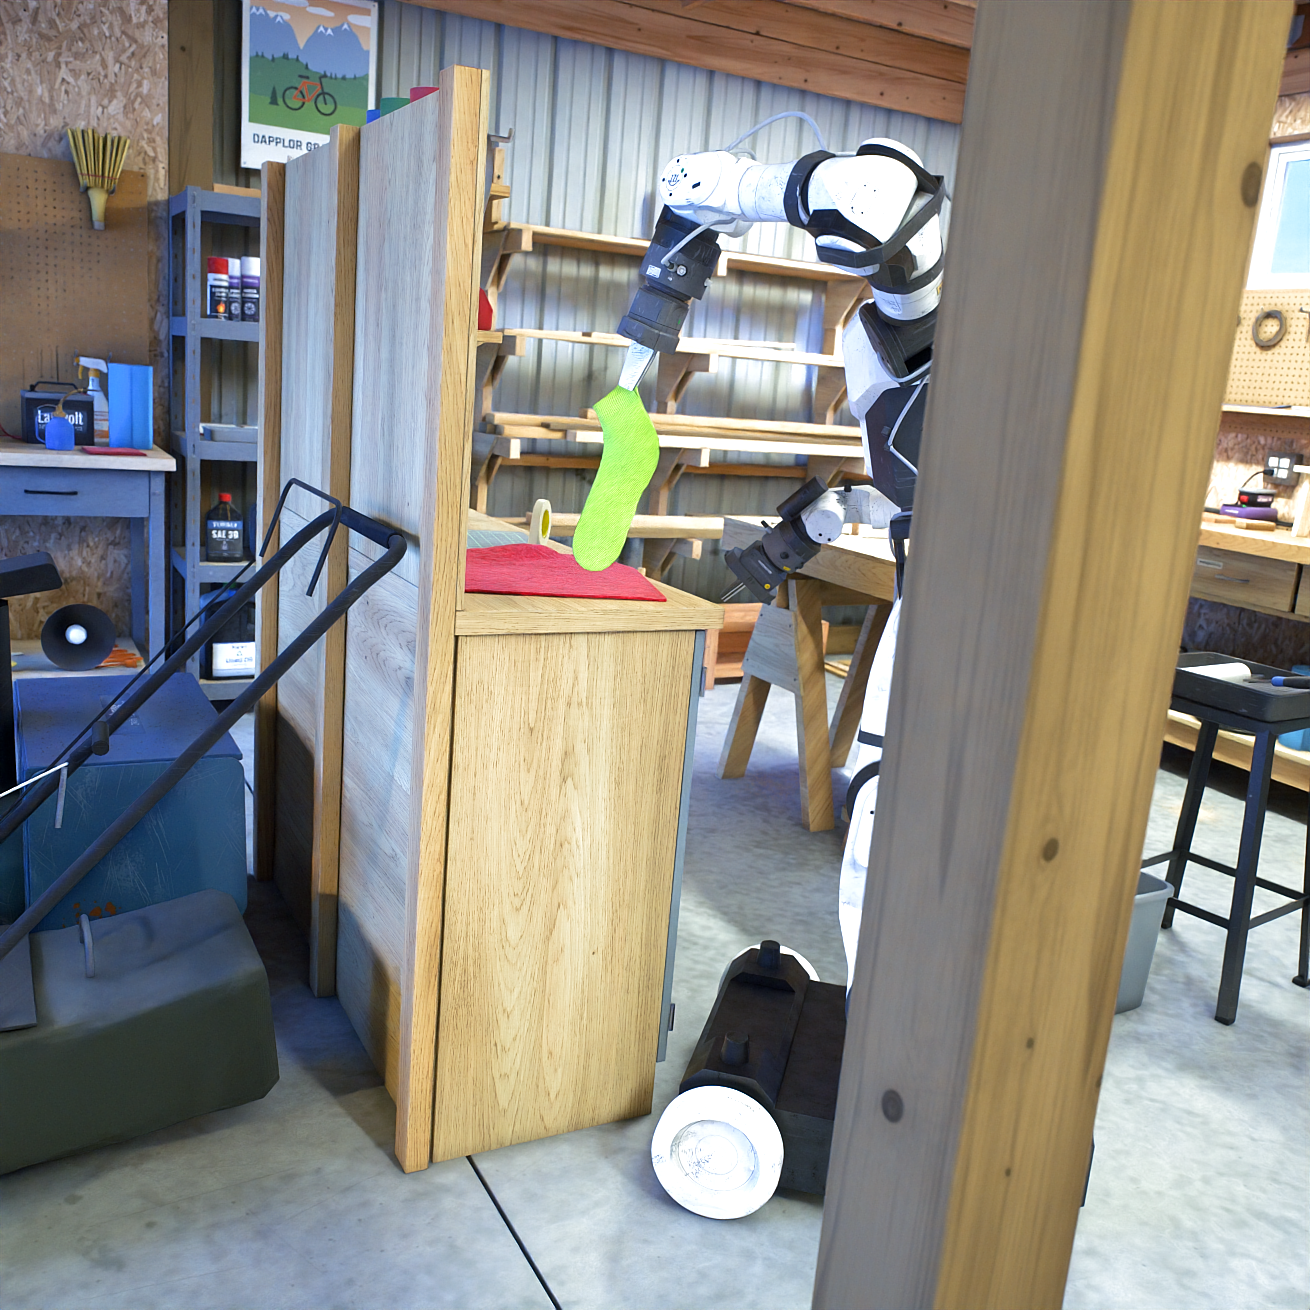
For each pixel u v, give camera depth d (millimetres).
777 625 3722
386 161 2020
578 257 5049
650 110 5042
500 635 1848
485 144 1662
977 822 864
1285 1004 2808
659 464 5174
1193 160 778
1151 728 883
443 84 1658
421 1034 1929
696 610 1984
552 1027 2053
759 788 3990
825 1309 1042
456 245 1675
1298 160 4761
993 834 850
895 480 1833
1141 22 734
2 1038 1748
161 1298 1679
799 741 3669
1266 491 4628
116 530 4348
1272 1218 2047
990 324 838
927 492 898
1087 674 840
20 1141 1769
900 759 934
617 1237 1872
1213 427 842
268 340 2720
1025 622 818
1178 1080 2448
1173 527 846
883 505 2205
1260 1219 2042
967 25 4906
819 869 3364
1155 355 802
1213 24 760
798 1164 1944
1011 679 831
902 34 5339
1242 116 789
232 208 3901
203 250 4272
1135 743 879
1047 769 844
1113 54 741
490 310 2165
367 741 2237
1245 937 2678
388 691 2112
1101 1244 1948
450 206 1660
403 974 1948
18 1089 1749
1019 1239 948
